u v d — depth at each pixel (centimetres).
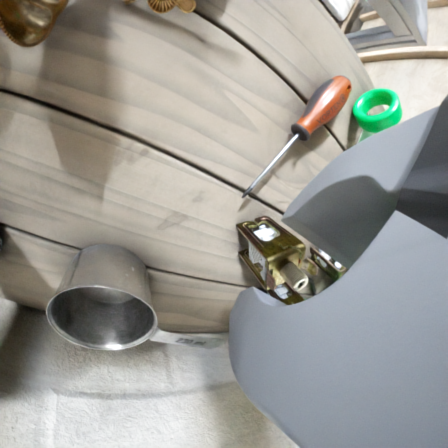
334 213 6.4
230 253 18.4
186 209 14.6
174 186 13.4
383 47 21.0
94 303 15.3
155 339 13.7
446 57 27.8
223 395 17.2
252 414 15.8
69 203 11.3
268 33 9.4
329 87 10.9
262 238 15.0
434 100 37.3
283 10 8.5
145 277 14.1
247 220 17.1
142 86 9.4
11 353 9.5
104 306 15.8
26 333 11.9
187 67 9.6
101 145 10.4
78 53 7.0
